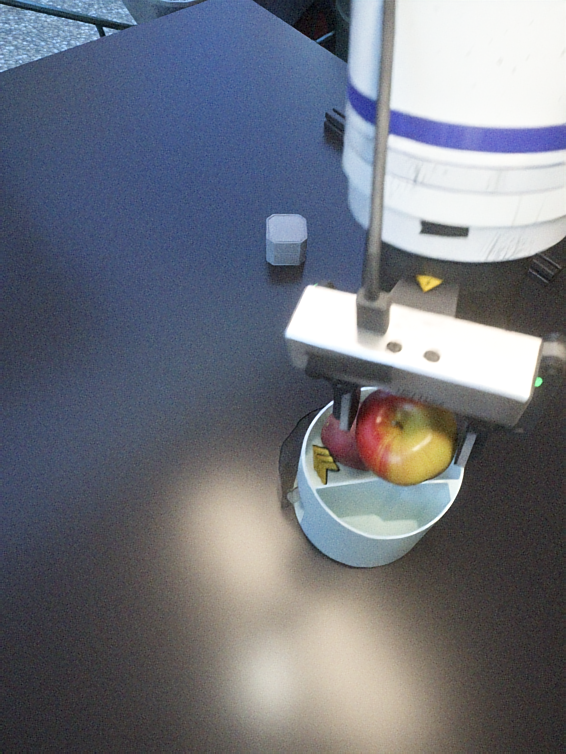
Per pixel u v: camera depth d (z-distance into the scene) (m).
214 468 0.616
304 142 0.936
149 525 0.579
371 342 0.194
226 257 0.787
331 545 0.531
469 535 0.589
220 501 0.596
